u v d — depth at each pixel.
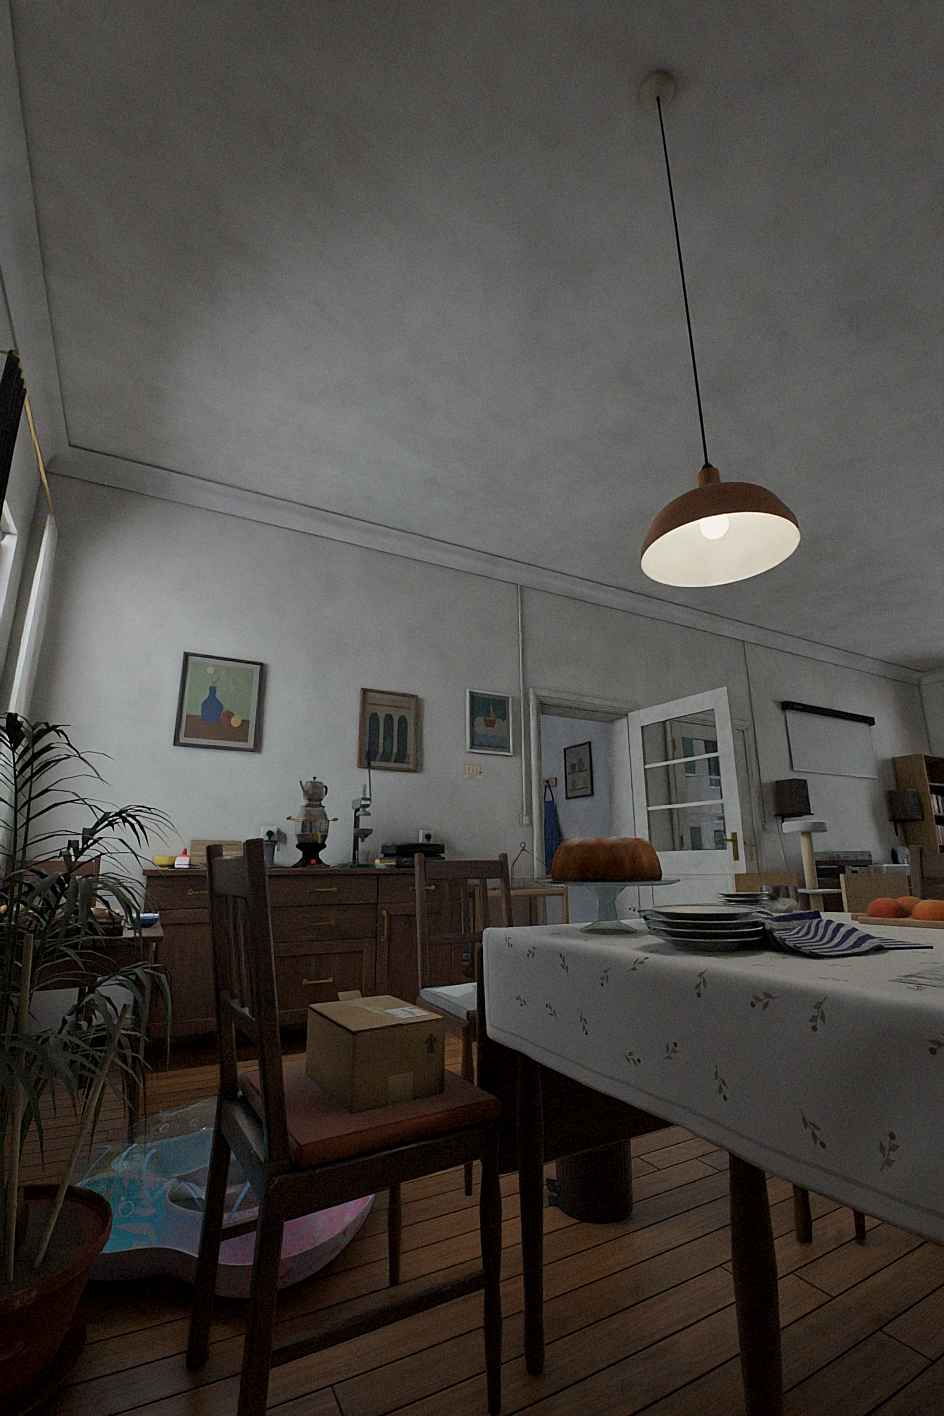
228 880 1.074
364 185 1.997
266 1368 0.799
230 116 1.792
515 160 1.925
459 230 2.151
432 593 4.281
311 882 3.031
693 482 3.621
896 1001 0.551
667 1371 1.020
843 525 4.077
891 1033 0.542
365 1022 1.073
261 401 2.962
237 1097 1.155
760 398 2.952
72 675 3.121
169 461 3.398
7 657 2.999
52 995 2.800
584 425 3.146
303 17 1.568
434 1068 1.082
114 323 2.506
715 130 1.835
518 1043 1.064
